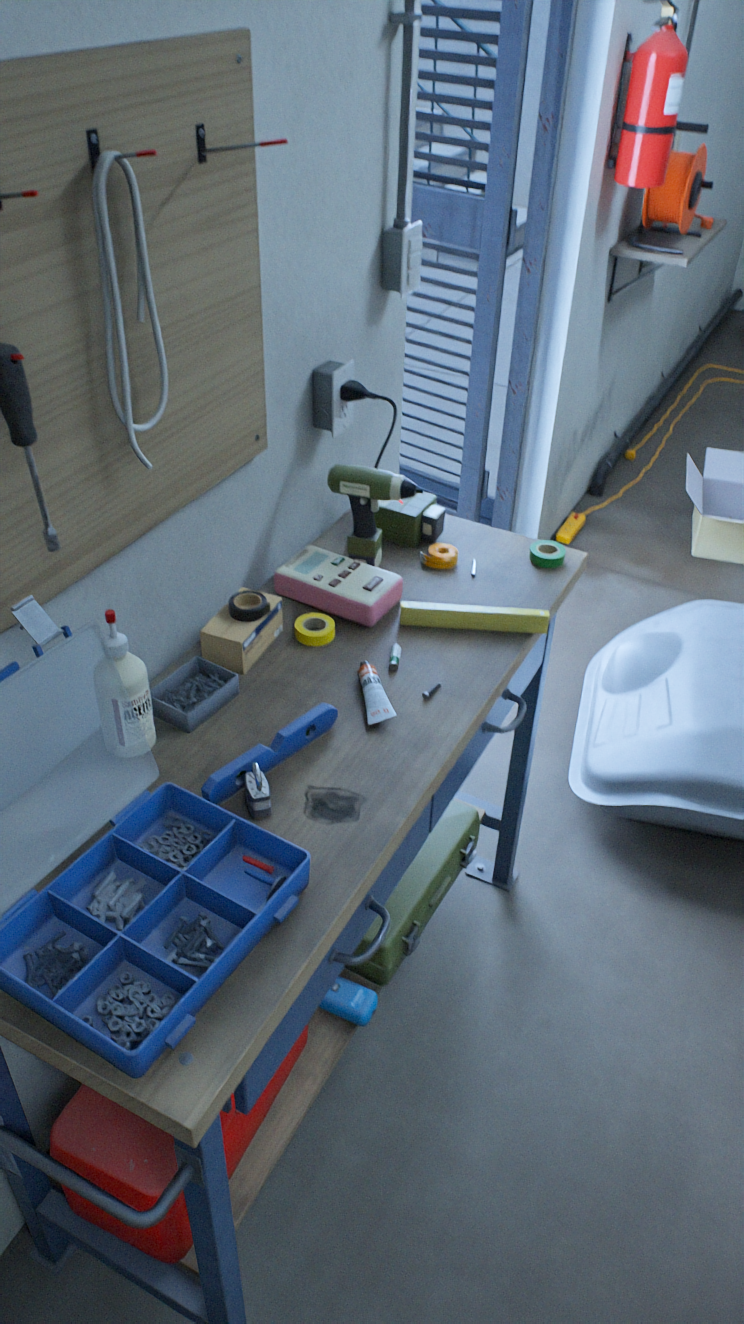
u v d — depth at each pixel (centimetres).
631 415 410.5
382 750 134.8
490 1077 188.0
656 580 329.4
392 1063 189.7
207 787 123.6
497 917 217.8
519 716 162.2
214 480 145.0
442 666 150.0
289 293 150.9
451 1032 195.3
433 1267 161.5
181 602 150.1
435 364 314.8
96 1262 160.8
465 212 281.4
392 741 136.3
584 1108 183.6
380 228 170.3
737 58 384.5
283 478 166.5
